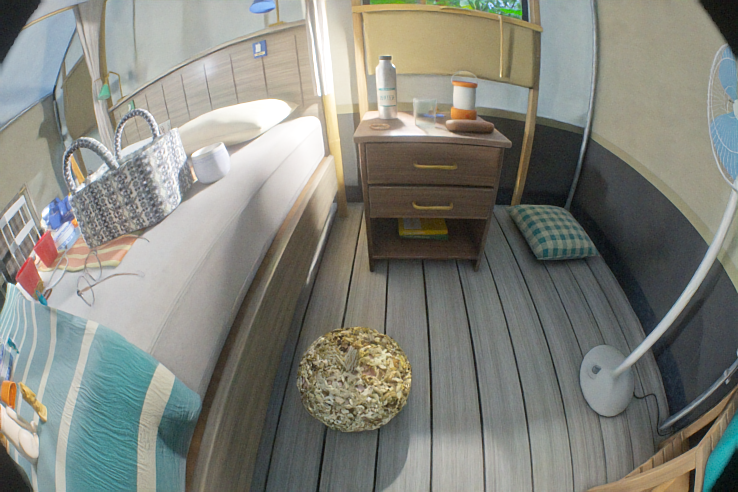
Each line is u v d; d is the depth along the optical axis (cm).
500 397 64.7
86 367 16.5
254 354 49.6
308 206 86.8
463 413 63.0
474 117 81.8
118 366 19.3
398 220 113.7
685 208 41.4
